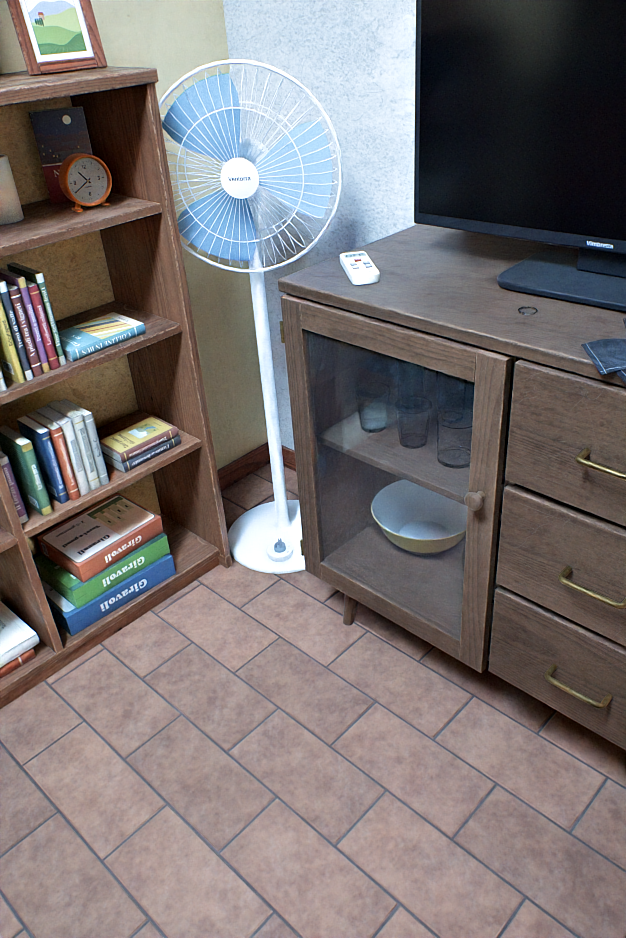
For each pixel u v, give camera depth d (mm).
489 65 1208
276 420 1932
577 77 1131
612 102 1115
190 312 1661
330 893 1305
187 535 2084
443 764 1501
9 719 1665
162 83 1769
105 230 1729
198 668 1753
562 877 1304
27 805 1485
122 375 1927
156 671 1753
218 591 1972
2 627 1733
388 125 1638
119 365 1910
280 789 1477
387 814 1419
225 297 2123
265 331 1798
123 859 1380
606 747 1511
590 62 1111
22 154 1566
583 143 1167
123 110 1492
